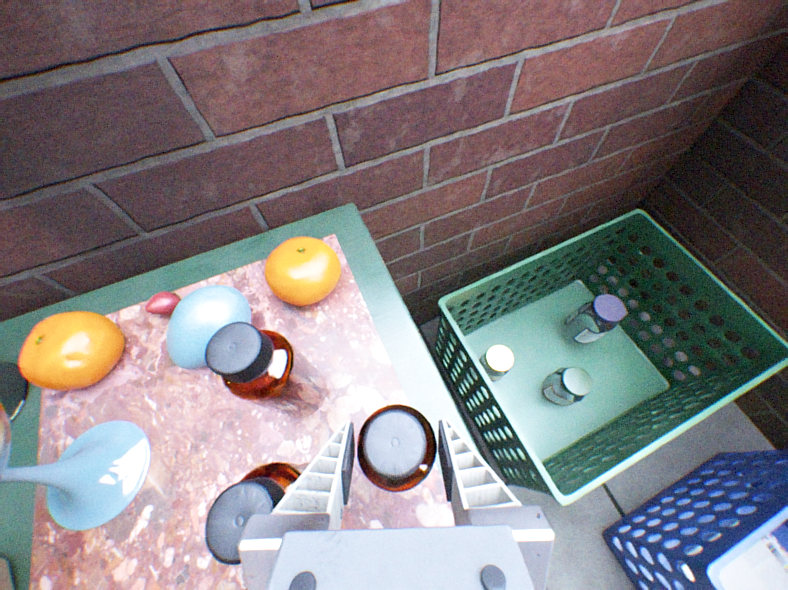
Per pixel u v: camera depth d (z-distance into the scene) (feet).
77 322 0.878
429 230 1.842
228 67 0.839
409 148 1.300
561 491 1.710
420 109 1.174
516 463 2.020
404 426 0.493
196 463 0.854
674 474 2.480
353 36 0.898
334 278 0.998
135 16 0.698
